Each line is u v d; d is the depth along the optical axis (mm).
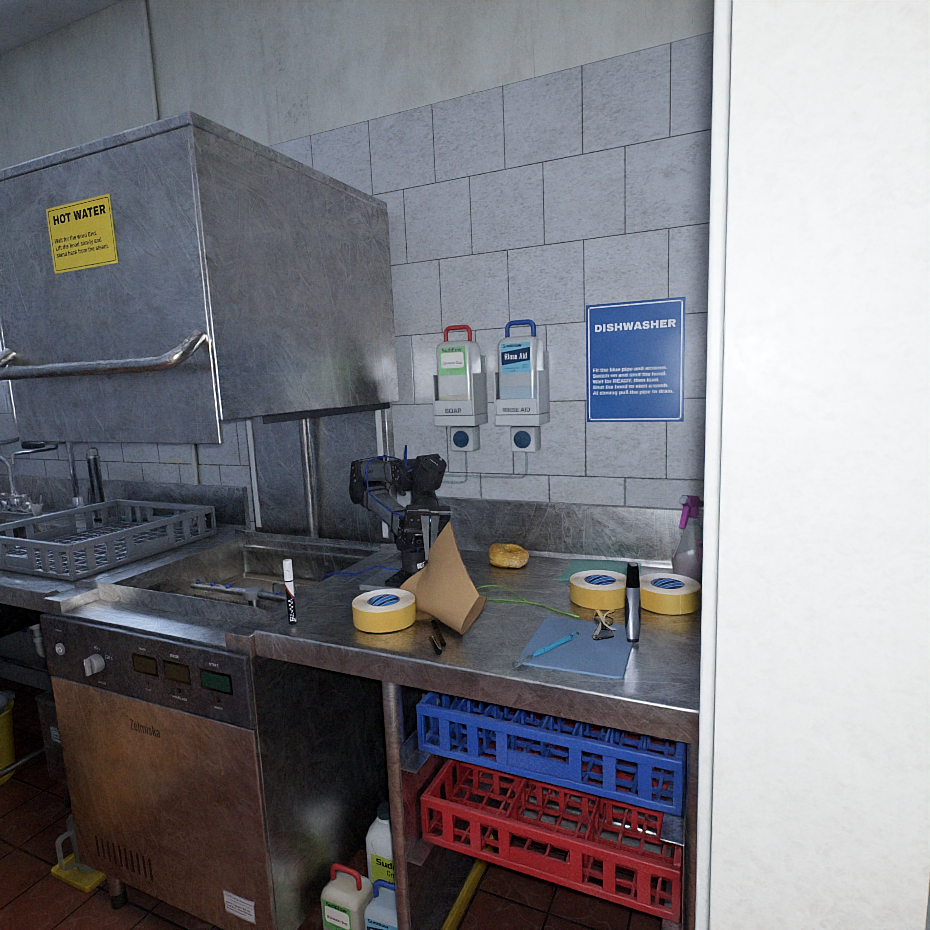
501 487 1691
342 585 1476
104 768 1459
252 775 1239
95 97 2108
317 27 1709
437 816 1260
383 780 1692
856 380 416
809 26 396
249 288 1180
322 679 1423
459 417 1598
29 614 2064
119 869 1501
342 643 1128
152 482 2275
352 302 1500
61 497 2510
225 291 1125
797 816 478
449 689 1031
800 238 416
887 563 425
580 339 1535
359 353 1534
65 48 2132
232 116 1879
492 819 1139
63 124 2196
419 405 1759
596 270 1492
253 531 2059
